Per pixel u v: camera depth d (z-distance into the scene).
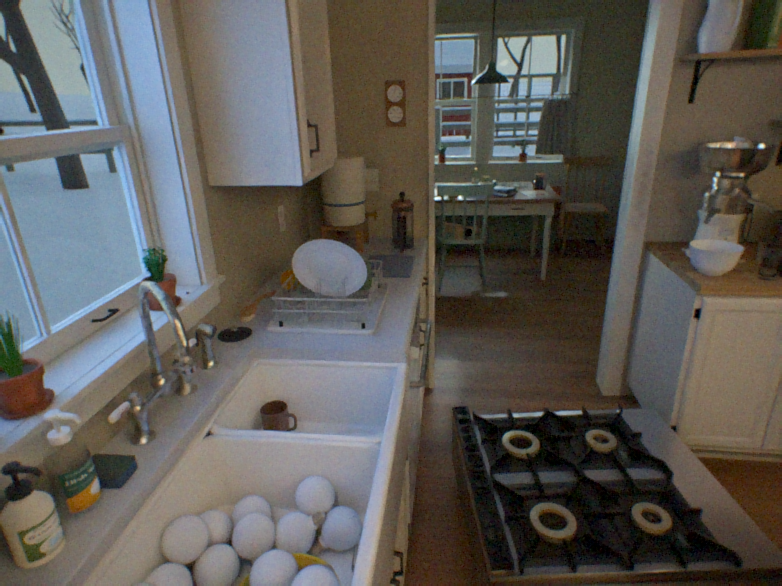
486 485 1.794
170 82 1.372
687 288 2.122
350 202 2.396
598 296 4.232
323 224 2.725
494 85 5.455
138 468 1.086
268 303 1.911
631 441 2.075
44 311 1.137
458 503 2.173
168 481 1.106
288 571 0.989
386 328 1.681
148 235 1.503
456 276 4.779
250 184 1.605
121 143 1.391
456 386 3.019
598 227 5.459
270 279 2.157
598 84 5.206
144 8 1.302
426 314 2.850
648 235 2.549
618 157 5.439
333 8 2.339
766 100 2.277
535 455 2.036
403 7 2.304
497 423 2.207
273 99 1.502
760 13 2.075
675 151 2.393
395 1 2.299
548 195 4.410
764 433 2.223
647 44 2.328
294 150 1.550
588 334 3.597
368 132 2.522
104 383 1.135
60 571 0.860
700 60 2.204
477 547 1.757
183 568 1.037
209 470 1.280
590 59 5.133
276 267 2.249
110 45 1.345
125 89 1.371
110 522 0.952
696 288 2.027
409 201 2.393
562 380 3.049
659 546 1.635
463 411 2.252
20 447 0.898
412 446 1.919
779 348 2.070
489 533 1.970
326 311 1.652
